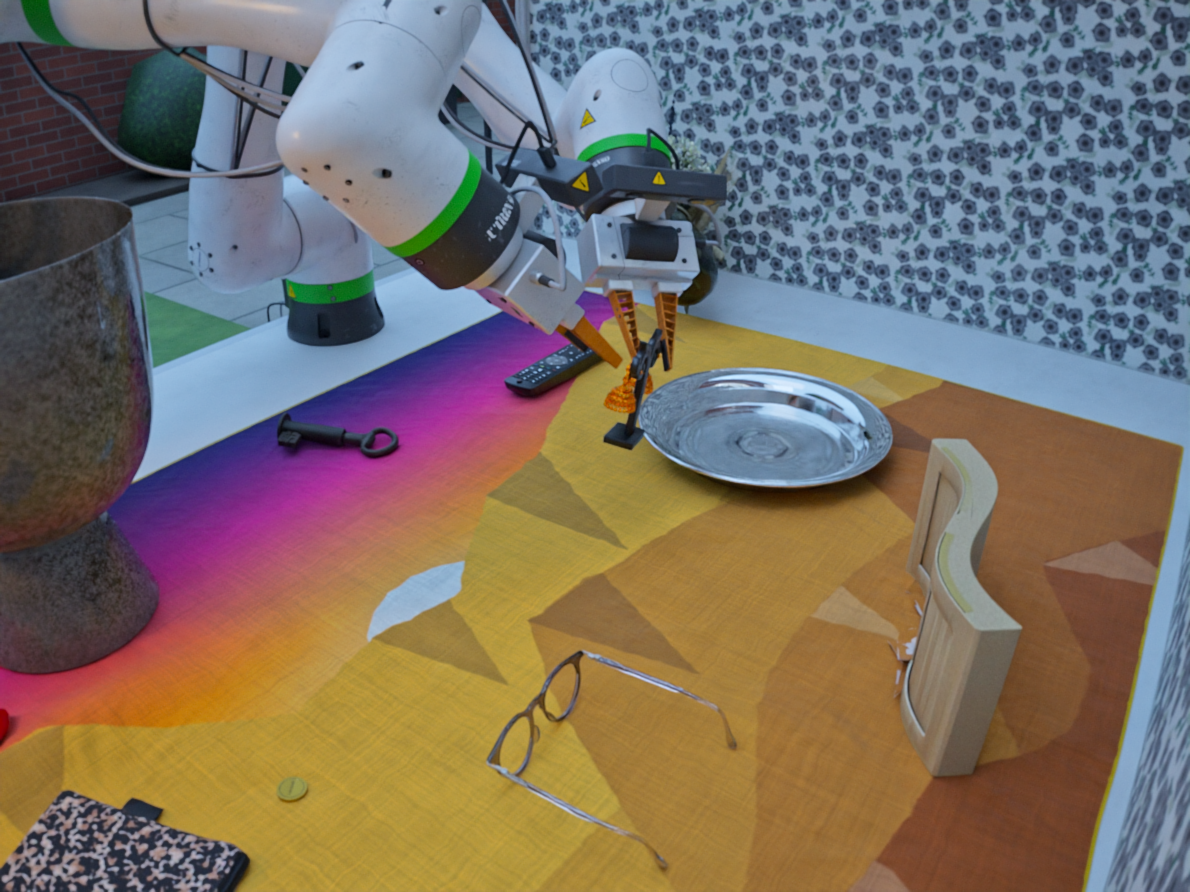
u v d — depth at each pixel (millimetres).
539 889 592
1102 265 1301
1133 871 486
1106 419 1184
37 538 691
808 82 1464
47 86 823
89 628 773
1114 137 1218
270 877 594
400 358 1358
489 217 729
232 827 630
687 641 814
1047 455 1097
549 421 1181
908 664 767
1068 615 829
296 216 1257
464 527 973
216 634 818
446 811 650
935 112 1363
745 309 1531
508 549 938
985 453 1103
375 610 853
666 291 973
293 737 711
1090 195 1272
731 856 614
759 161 1574
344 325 1401
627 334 949
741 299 1573
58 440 651
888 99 1398
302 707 741
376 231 712
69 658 765
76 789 650
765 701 739
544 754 700
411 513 997
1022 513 985
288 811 646
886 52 1369
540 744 709
